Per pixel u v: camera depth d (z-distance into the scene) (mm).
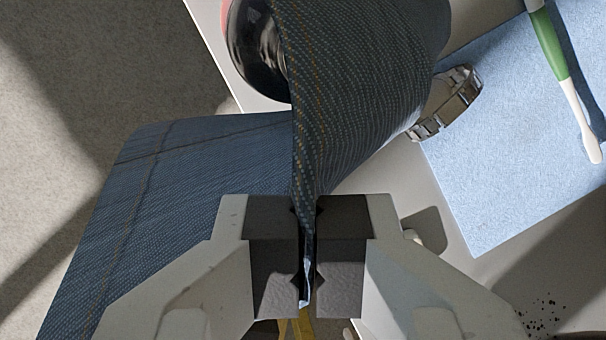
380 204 91
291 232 84
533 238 524
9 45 1084
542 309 561
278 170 158
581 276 555
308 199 87
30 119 1146
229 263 78
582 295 566
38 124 1153
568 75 444
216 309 78
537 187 497
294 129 90
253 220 87
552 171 494
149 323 64
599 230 536
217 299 77
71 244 1271
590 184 508
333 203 92
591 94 470
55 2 1070
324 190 97
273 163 166
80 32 1100
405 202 479
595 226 533
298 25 101
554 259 539
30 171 1188
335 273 86
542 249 531
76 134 1177
